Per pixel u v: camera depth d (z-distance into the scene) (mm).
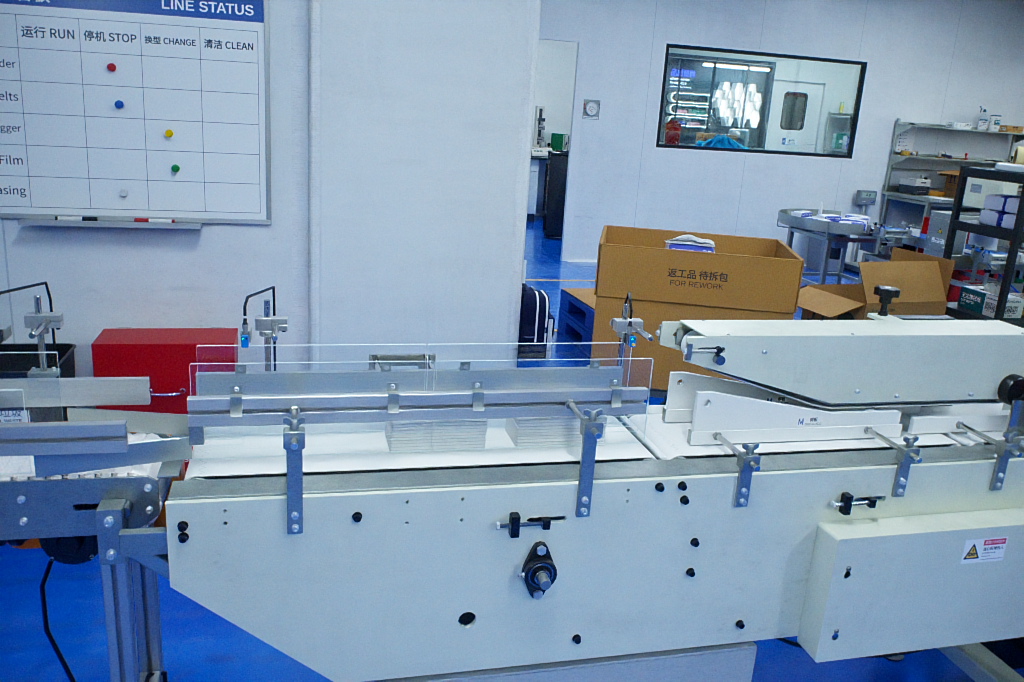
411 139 3140
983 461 1711
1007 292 3350
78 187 2949
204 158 3022
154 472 1447
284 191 3132
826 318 3549
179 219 3055
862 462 1657
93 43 2836
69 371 2971
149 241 3067
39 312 1504
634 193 8486
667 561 1587
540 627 1560
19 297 3014
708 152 8547
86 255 3029
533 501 1482
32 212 2936
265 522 1374
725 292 3138
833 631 1647
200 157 3018
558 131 11670
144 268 3089
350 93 3043
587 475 1484
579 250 8516
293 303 3255
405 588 1470
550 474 1514
